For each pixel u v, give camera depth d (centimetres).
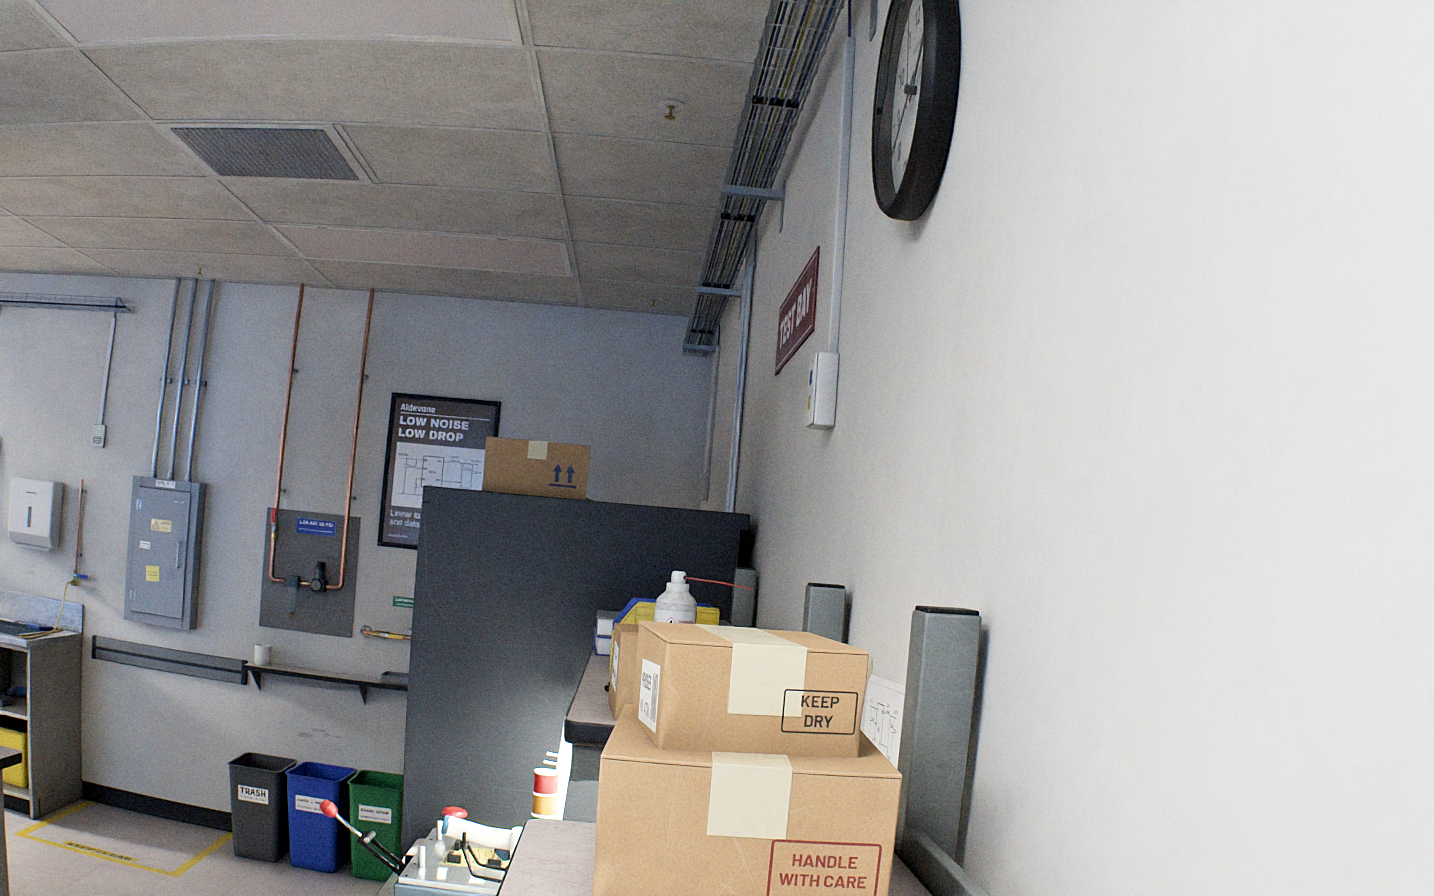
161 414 546.1
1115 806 65.0
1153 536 65.0
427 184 378.8
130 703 536.9
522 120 313.2
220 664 540.4
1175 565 61.6
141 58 266.0
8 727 481.5
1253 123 54.5
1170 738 59.1
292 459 554.0
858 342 171.1
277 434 554.5
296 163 355.0
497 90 291.2
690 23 244.5
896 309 145.6
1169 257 65.4
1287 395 50.5
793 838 69.0
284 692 543.7
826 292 207.6
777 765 70.0
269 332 558.5
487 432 561.1
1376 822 38.1
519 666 278.9
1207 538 57.9
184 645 542.0
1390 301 41.6
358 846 498.7
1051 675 79.4
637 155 337.7
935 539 116.6
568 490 298.0
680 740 73.1
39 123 311.6
